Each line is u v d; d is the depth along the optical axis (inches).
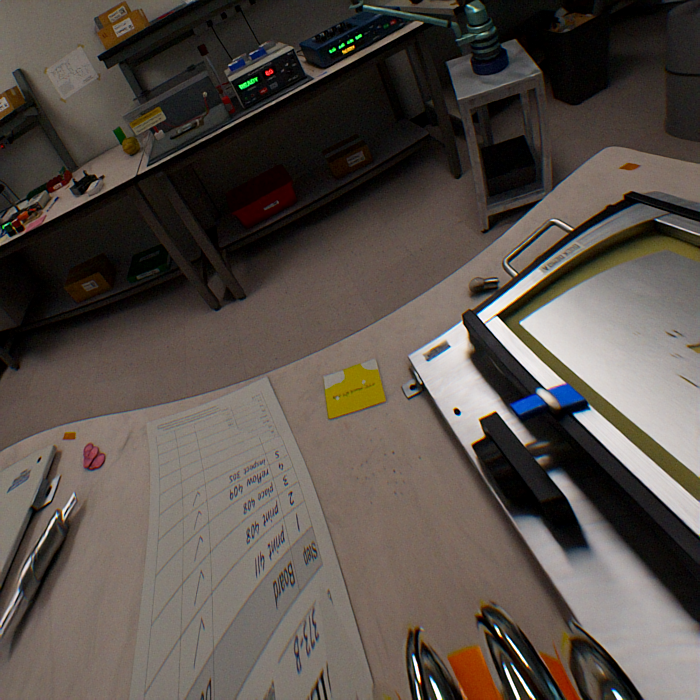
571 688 7.18
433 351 14.41
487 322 12.19
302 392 16.95
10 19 82.75
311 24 91.15
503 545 9.54
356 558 10.22
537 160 56.63
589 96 66.94
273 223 83.71
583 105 65.88
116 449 16.89
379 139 92.24
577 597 8.55
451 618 9.23
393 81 96.98
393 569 9.86
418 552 9.87
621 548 8.77
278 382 18.35
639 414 9.04
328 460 12.52
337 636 9.65
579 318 10.84
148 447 16.43
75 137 91.85
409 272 60.95
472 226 61.09
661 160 16.60
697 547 7.59
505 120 81.21
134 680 11.05
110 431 18.27
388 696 7.54
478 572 9.43
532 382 9.59
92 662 11.80
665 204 12.26
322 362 18.40
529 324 11.48
